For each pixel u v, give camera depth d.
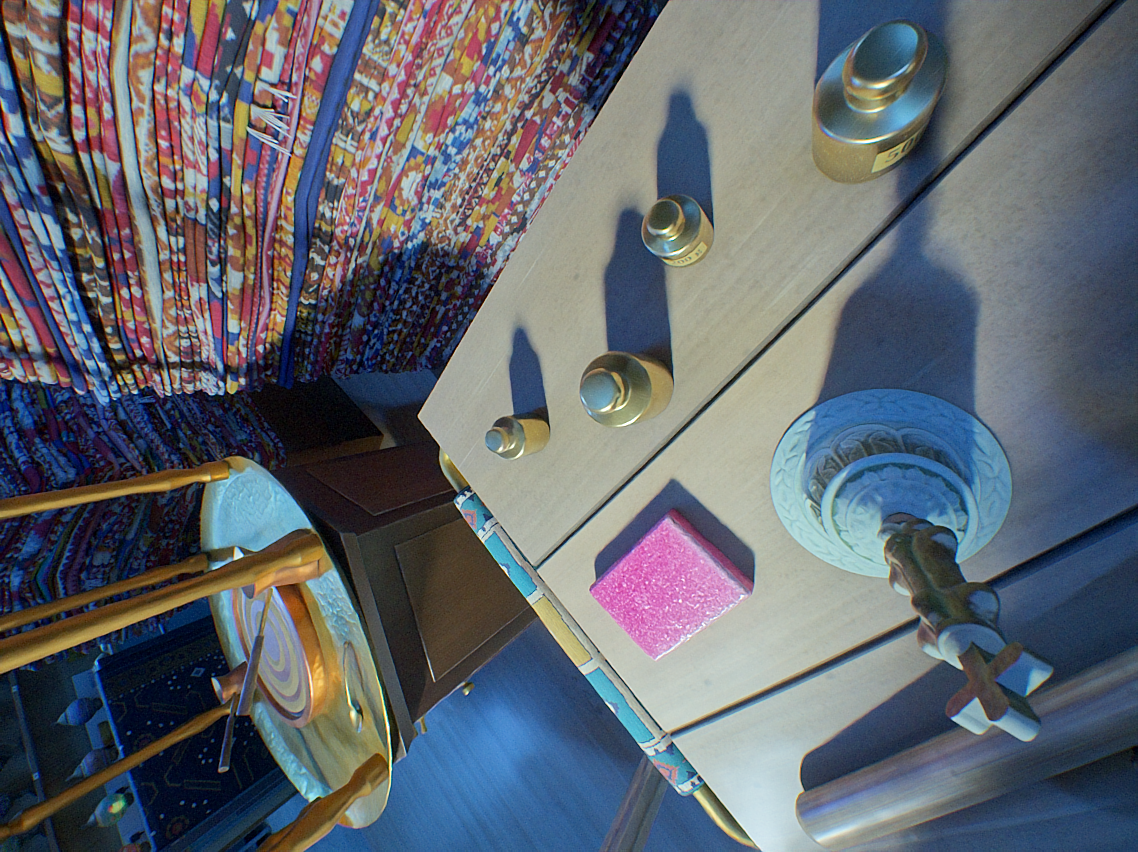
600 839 1.419
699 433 0.222
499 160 0.872
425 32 0.591
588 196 0.239
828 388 0.186
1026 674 0.059
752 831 0.233
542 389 0.275
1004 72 0.139
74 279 0.540
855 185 0.169
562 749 1.461
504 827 1.722
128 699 1.212
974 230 0.151
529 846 1.647
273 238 0.675
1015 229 0.144
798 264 0.186
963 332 0.157
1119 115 0.126
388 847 2.408
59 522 0.994
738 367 0.208
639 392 0.196
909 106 0.128
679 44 0.199
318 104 0.576
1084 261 0.136
